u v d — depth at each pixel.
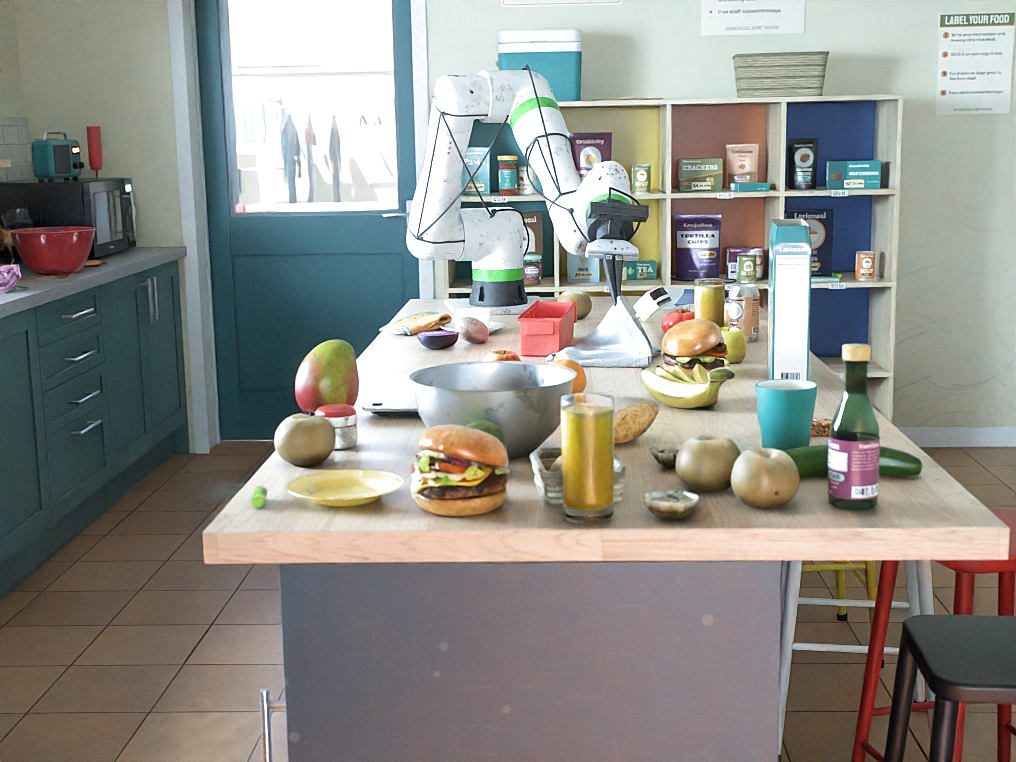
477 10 5.698
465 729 1.681
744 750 1.672
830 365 5.671
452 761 1.690
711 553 1.629
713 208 5.783
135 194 5.891
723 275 5.784
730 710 1.664
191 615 4.028
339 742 1.691
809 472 1.842
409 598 1.654
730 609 1.641
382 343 3.096
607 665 1.660
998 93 5.672
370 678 1.674
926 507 1.698
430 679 1.672
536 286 5.509
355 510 1.730
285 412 6.253
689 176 5.523
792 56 5.347
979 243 5.791
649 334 3.157
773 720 1.664
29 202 5.230
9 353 4.140
